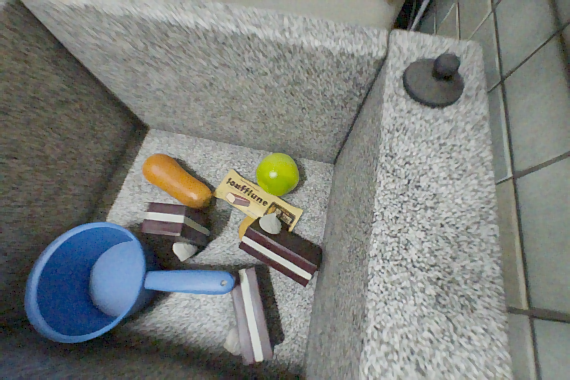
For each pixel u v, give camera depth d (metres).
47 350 0.296
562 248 0.146
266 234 0.362
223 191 0.435
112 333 0.369
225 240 0.418
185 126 0.455
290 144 0.434
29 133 0.308
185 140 0.484
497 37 0.243
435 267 0.167
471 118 0.210
